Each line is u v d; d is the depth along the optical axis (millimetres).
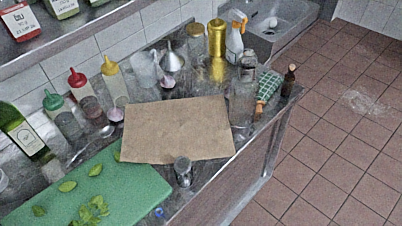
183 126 1028
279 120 1283
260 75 1153
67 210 840
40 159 968
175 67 1209
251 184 1551
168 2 1212
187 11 1322
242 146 969
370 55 2536
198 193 876
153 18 1198
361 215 1690
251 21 1592
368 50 2577
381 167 1873
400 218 1675
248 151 1190
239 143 977
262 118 1040
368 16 2701
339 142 1999
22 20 593
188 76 1191
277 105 1075
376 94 2258
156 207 849
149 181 885
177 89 1147
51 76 1005
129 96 1133
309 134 2049
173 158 947
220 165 927
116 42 1126
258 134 1004
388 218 1677
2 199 886
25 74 938
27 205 855
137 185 879
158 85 1165
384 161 1899
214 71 1204
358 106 2190
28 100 992
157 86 1162
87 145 996
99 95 1142
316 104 2217
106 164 929
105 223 812
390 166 1875
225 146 969
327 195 1769
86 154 973
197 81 1171
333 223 1665
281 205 1739
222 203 1323
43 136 1027
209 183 901
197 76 1189
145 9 1144
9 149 998
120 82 1184
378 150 1952
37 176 929
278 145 1435
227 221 1533
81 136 1021
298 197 1765
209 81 1168
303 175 1855
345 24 2826
